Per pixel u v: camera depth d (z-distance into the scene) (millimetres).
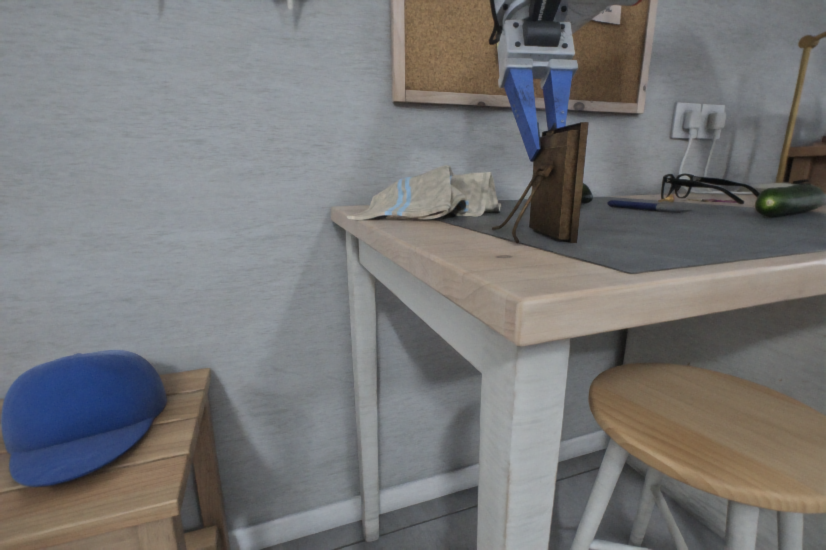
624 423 574
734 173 1132
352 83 743
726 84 1046
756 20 1030
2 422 522
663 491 1035
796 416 585
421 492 1005
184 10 636
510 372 266
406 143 802
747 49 1043
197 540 760
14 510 440
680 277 249
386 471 969
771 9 1039
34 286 653
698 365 919
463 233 426
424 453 994
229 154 703
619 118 959
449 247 350
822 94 1178
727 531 518
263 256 761
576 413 1142
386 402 924
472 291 257
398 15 727
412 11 739
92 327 694
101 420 531
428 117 805
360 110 759
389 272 558
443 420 991
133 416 562
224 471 833
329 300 824
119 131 643
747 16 1018
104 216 663
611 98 926
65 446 506
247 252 750
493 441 293
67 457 488
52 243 648
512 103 430
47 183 628
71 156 630
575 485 1062
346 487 941
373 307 771
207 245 724
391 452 961
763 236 384
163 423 594
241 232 738
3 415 518
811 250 318
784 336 759
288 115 720
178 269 717
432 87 783
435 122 812
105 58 617
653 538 908
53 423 506
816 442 529
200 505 779
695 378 692
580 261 293
